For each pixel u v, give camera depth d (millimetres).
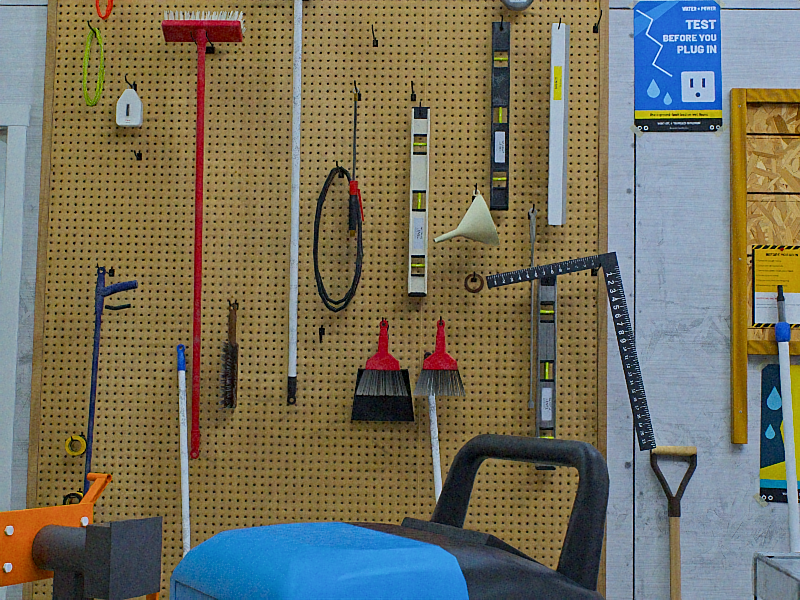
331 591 1562
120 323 3812
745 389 3700
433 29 3847
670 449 3704
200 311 3754
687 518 3717
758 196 3772
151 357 3799
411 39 3847
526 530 3708
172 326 3804
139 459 3775
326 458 3751
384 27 3854
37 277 3828
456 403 3748
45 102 3873
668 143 3813
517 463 3725
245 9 3877
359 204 3768
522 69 3824
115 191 3847
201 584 1803
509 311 3764
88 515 2901
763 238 3761
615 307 3618
